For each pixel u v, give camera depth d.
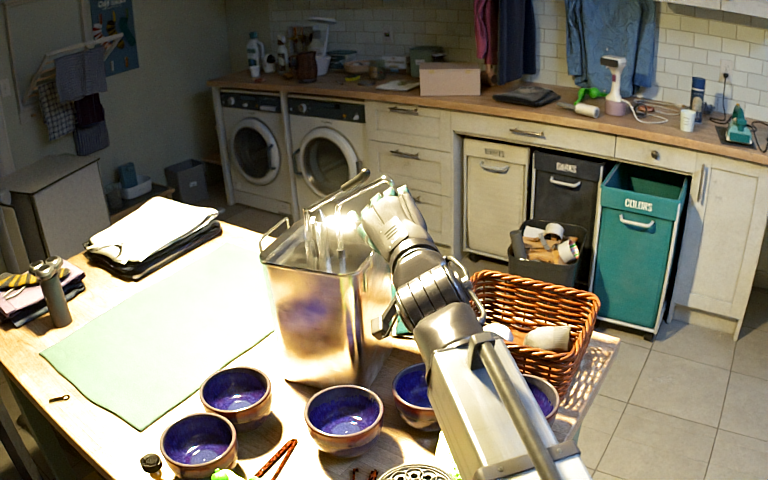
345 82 3.404
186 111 4.348
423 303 0.656
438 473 0.663
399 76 3.490
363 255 1.003
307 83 3.449
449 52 3.471
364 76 3.543
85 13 3.405
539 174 2.828
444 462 0.797
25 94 3.073
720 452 1.862
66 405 0.990
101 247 1.493
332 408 0.939
